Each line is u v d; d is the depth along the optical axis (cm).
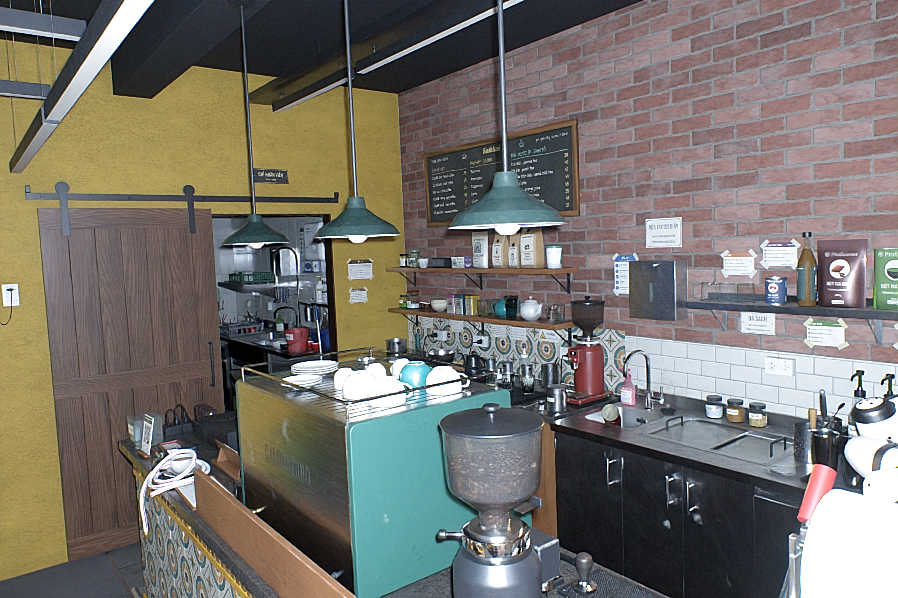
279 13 326.8
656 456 263.9
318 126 467.2
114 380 384.6
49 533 371.0
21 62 354.8
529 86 396.1
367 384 164.1
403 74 451.8
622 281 352.0
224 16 263.4
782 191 281.6
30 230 360.1
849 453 171.6
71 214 367.7
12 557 360.3
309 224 588.0
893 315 234.4
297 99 389.3
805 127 272.1
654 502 269.4
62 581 354.0
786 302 274.8
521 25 359.3
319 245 574.2
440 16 284.4
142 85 364.3
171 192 405.9
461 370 443.9
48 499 370.1
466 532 115.8
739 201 297.0
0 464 355.3
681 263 316.9
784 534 222.9
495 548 111.0
